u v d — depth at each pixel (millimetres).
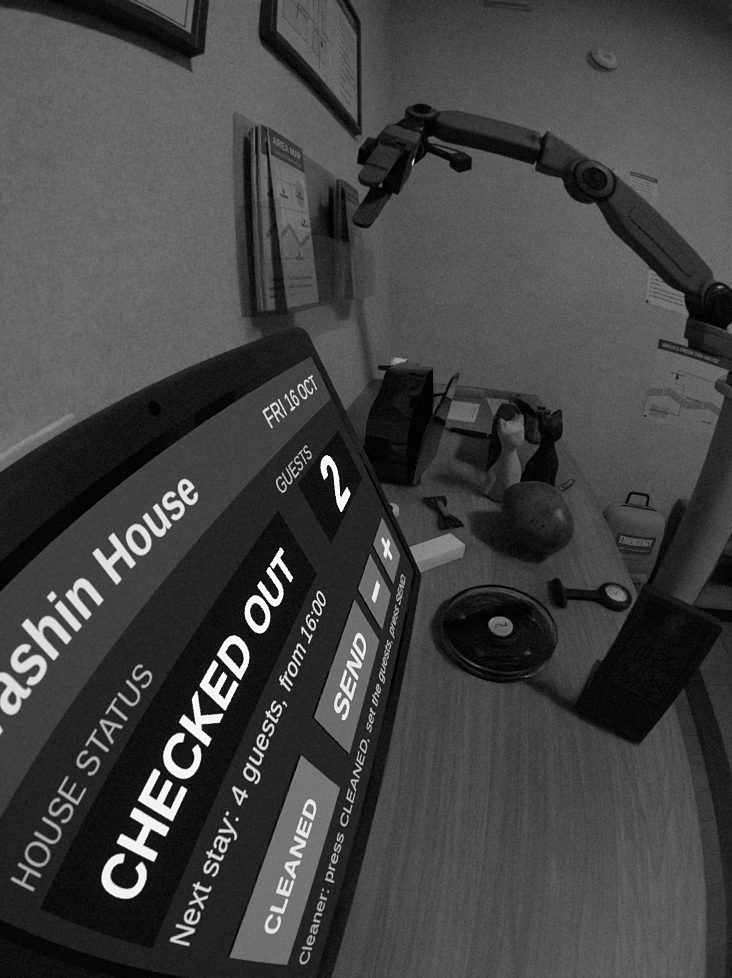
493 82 646
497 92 668
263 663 116
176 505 100
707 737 888
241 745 98
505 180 859
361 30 401
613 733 240
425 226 1007
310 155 406
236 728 98
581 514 482
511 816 202
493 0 400
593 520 470
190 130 196
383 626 201
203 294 294
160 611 88
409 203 970
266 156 277
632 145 654
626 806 193
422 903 162
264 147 268
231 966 62
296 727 121
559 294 1035
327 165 470
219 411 123
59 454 71
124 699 72
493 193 895
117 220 177
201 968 55
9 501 58
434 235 1019
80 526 72
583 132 682
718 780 760
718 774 775
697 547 645
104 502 79
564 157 368
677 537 700
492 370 1239
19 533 59
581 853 174
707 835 638
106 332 204
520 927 142
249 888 80
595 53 450
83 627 68
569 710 262
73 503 72
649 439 1218
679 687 199
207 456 114
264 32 187
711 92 380
